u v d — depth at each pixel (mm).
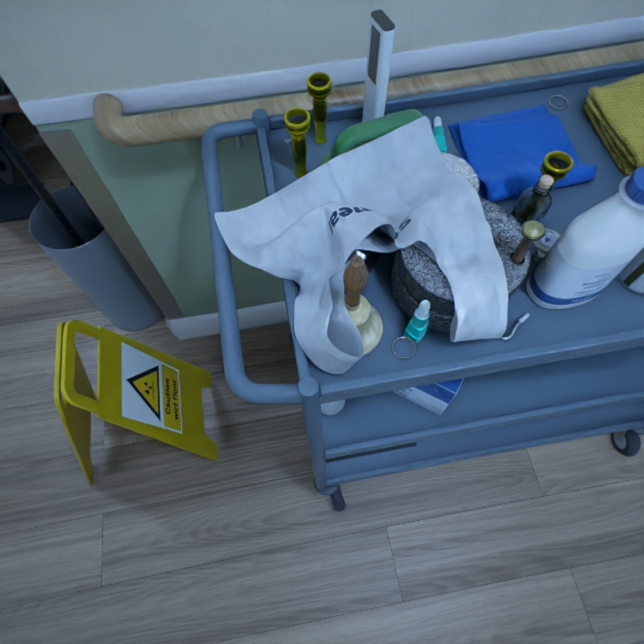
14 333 1651
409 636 1274
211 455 1430
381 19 618
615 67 801
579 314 637
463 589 1317
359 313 576
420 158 690
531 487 1424
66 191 1310
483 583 1322
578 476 1436
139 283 1468
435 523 1385
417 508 1403
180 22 742
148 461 1467
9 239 1812
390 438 920
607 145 753
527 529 1377
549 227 695
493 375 992
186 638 1278
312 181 679
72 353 1015
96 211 1056
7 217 1696
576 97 802
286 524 1388
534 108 786
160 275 1309
